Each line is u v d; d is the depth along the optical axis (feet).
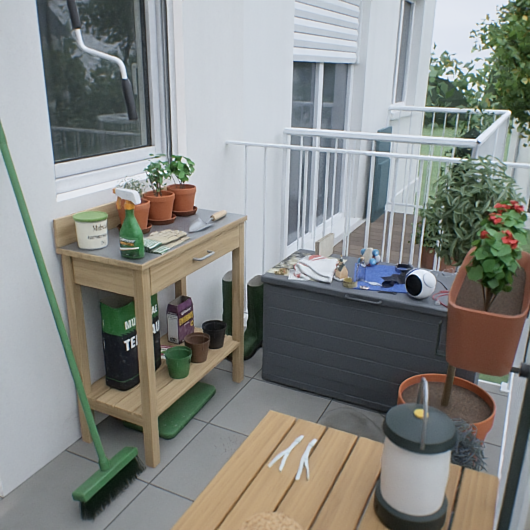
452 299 3.971
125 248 5.894
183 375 7.271
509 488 2.775
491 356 3.782
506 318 3.601
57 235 6.190
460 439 5.361
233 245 7.592
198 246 6.771
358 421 7.646
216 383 8.508
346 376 7.889
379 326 7.427
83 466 6.710
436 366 7.234
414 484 2.617
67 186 6.668
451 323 3.838
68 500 6.184
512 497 2.783
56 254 6.336
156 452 6.674
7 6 5.267
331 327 7.759
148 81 7.894
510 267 3.705
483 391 6.606
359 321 7.537
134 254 5.879
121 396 6.875
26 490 6.319
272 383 8.537
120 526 5.846
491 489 3.023
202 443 7.151
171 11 7.718
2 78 5.344
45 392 6.534
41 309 6.268
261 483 3.046
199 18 8.090
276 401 8.074
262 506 2.886
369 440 3.409
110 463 6.231
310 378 8.185
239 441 7.201
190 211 7.624
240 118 9.668
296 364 8.212
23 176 5.750
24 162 5.733
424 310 7.039
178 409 7.691
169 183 8.087
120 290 6.094
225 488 3.006
